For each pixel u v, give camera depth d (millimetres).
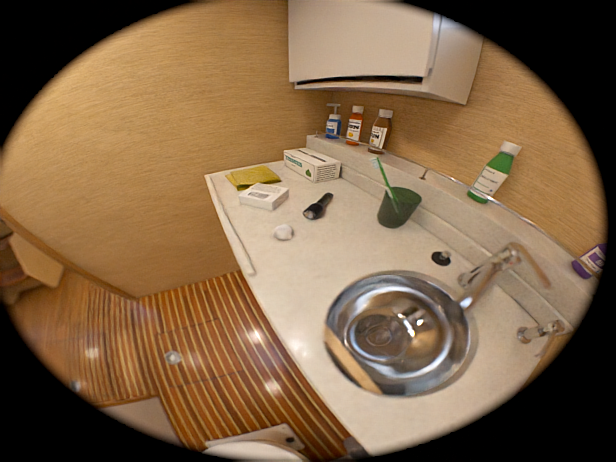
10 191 283
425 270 313
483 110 245
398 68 210
